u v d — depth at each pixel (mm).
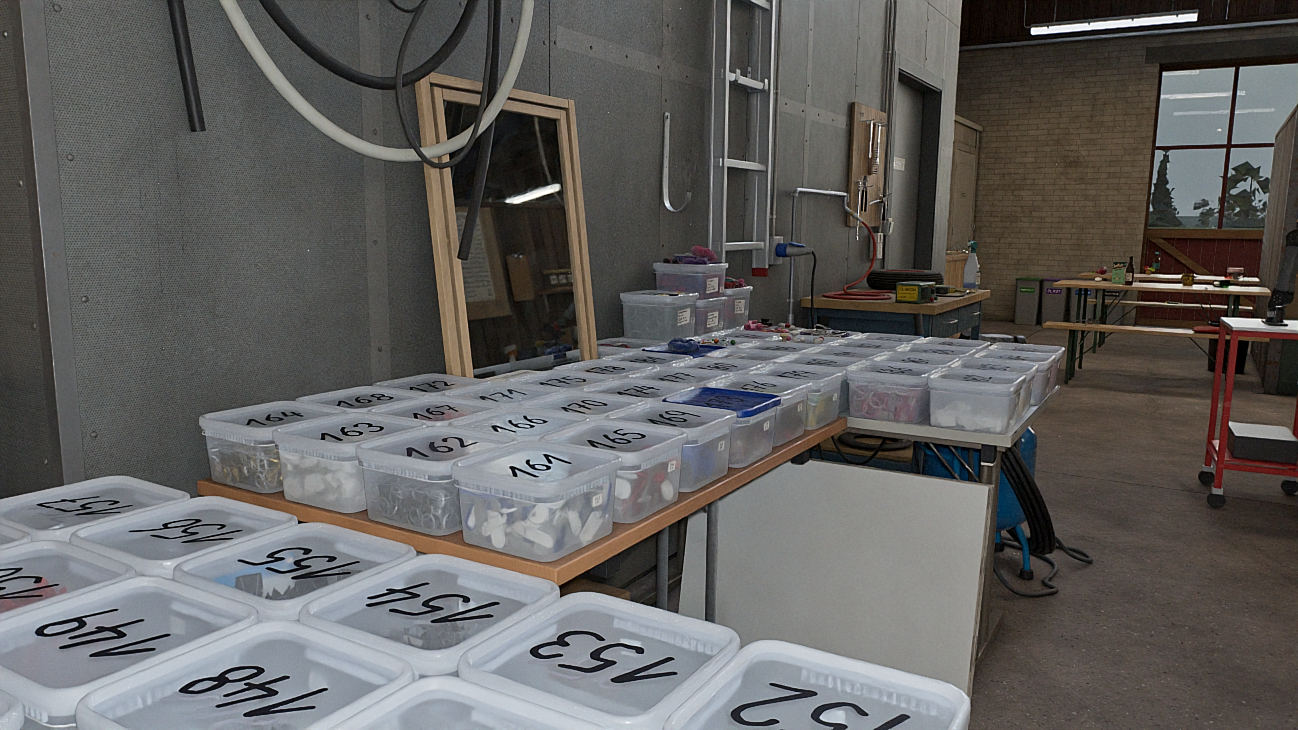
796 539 2402
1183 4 10518
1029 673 2527
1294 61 10291
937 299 3996
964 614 2183
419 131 2097
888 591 2276
